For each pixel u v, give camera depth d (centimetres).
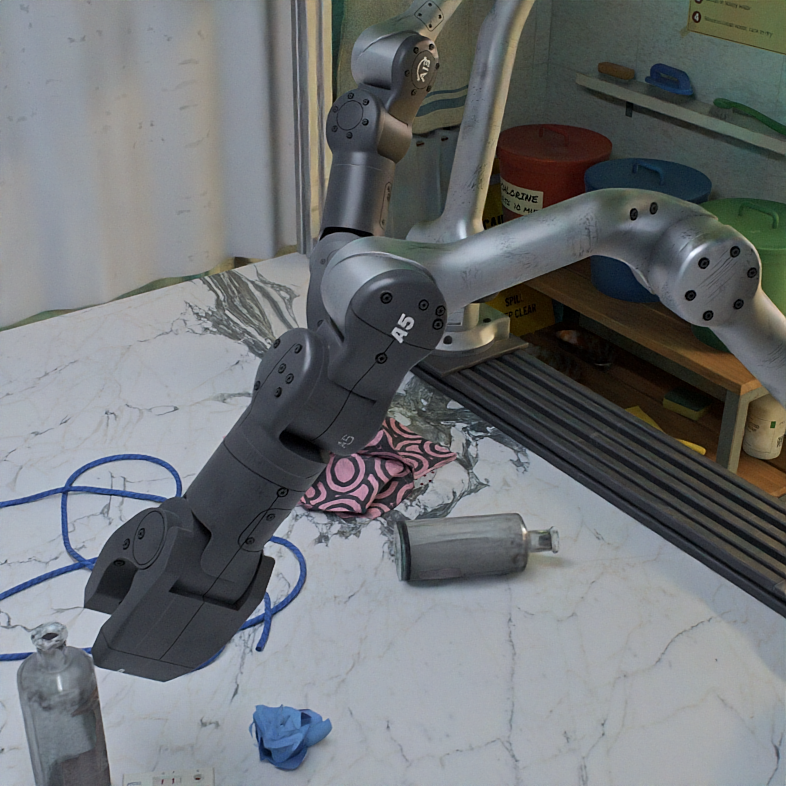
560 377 148.1
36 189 160.9
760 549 121.1
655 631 113.8
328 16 168.5
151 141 168.5
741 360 93.1
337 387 80.1
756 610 116.4
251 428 82.0
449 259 80.3
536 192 281.2
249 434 82.0
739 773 99.0
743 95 272.3
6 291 162.9
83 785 93.8
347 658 110.3
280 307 170.4
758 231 241.8
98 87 159.1
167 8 161.0
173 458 137.8
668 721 104.0
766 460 277.1
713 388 304.6
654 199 84.7
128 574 89.4
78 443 140.2
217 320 166.9
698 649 111.7
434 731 102.8
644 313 265.7
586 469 132.6
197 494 84.1
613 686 107.5
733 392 241.7
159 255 176.4
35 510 129.0
